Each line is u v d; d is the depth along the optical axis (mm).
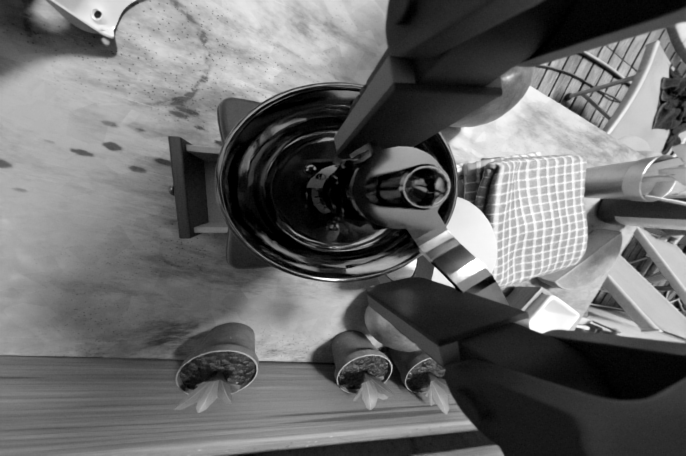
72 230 182
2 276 178
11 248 175
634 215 308
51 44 154
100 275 195
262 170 94
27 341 193
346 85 81
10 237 173
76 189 177
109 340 210
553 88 1275
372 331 228
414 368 252
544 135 284
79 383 182
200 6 169
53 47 155
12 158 163
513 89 175
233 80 186
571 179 232
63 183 174
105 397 176
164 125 182
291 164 99
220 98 187
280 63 192
